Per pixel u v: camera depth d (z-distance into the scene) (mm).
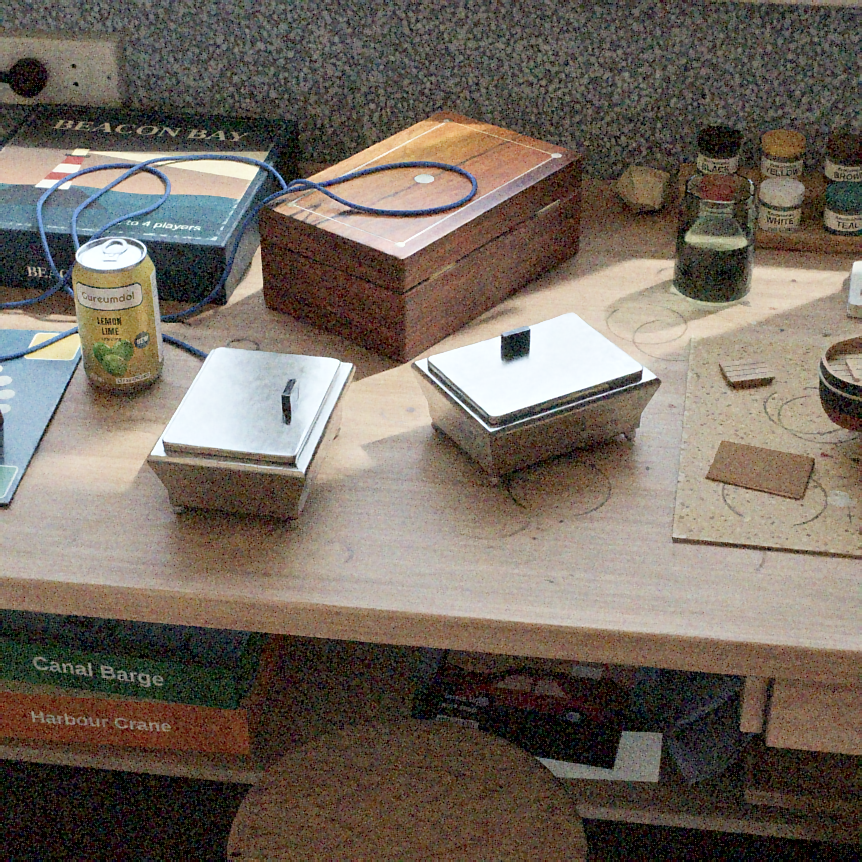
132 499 1320
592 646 1200
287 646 2049
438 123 1645
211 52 1781
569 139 1777
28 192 1616
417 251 1436
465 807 1473
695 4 1684
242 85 1796
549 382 1328
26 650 1875
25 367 1470
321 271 1493
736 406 1418
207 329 1529
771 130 1742
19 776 2131
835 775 1860
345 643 2053
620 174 1791
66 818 2073
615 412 1347
